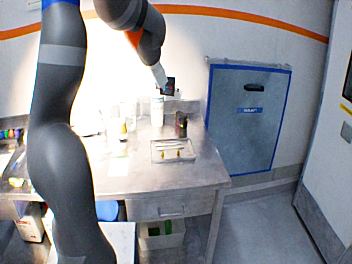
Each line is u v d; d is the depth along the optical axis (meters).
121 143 1.265
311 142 1.834
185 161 1.159
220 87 1.551
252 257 1.708
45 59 0.380
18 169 1.001
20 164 1.037
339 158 1.432
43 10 0.383
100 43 1.370
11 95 1.336
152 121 1.431
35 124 0.431
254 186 2.166
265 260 1.670
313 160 1.805
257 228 1.954
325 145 1.621
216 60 1.485
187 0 1.359
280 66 1.574
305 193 1.925
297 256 1.650
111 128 1.395
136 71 1.499
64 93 0.434
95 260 0.575
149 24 0.661
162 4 1.343
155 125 1.426
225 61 1.490
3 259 1.210
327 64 1.511
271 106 1.700
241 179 2.077
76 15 0.414
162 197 1.013
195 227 1.692
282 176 2.193
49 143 0.419
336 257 1.397
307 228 1.865
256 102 1.658
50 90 0.406
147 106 1.528
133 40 0.734
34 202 1.372
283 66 1.587
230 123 1.698
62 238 0.485
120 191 0.965
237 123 1.710
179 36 1.453
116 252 0.728
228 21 1.461
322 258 1.574
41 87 0.399
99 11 0.532
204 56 1.541
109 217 1.618
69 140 0.450
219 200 1.112
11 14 1.110
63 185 0.416
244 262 1.675
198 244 1.567
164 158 1.167
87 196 0.477
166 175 1.067
